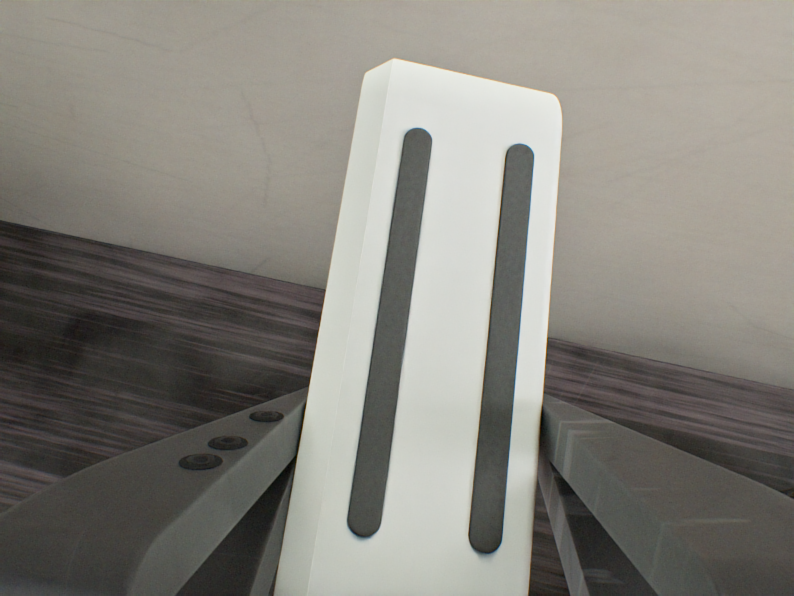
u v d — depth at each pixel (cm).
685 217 33.6
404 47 26.8
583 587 10.8
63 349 35.6
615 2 22.8
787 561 6.9
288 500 12.5
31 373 35.0
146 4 27.6
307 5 25.8
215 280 37.5
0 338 35.6
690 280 39.4
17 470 33.2
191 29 28.4
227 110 33.2
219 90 31.9
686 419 36.0
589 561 11.0
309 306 37.3
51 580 6.9
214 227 46.3
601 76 26.1
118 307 36.6
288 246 46.6
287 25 27.0
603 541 11.3
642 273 39.8
